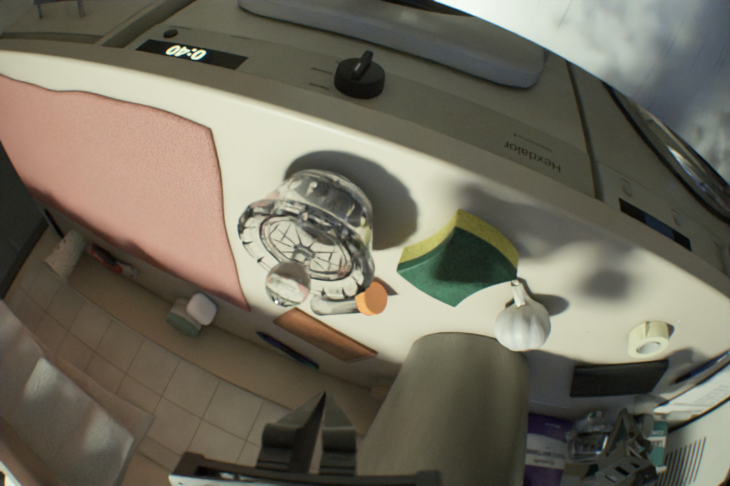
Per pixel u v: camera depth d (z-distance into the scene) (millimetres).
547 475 523
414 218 320
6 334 416
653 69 261
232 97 288
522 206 268
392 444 373
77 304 766
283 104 285
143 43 416
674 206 382
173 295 753
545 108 440
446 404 379
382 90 388
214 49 413
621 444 260
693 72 232
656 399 436
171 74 298
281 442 195
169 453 618
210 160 347
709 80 224
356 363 650
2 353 400
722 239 373
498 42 446
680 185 421
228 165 353
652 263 251
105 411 396
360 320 505
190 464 175
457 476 315
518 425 362
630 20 240
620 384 396
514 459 332
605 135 444
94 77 318
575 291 315
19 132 487
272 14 468
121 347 733
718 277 245
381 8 452
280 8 457
